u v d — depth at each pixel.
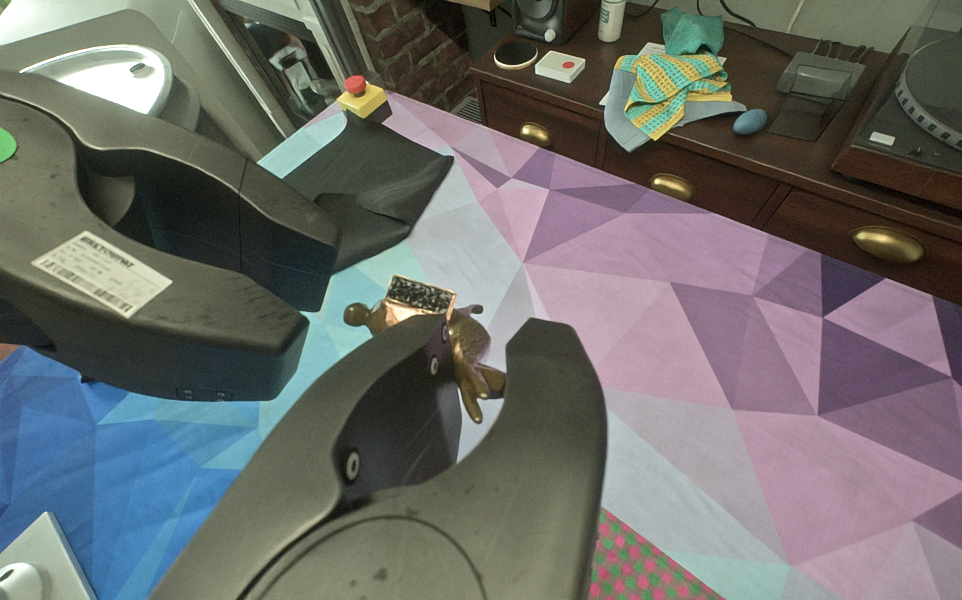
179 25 1.251
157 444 0.487
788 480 0.383
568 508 0.066
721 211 0.757
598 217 0.577
